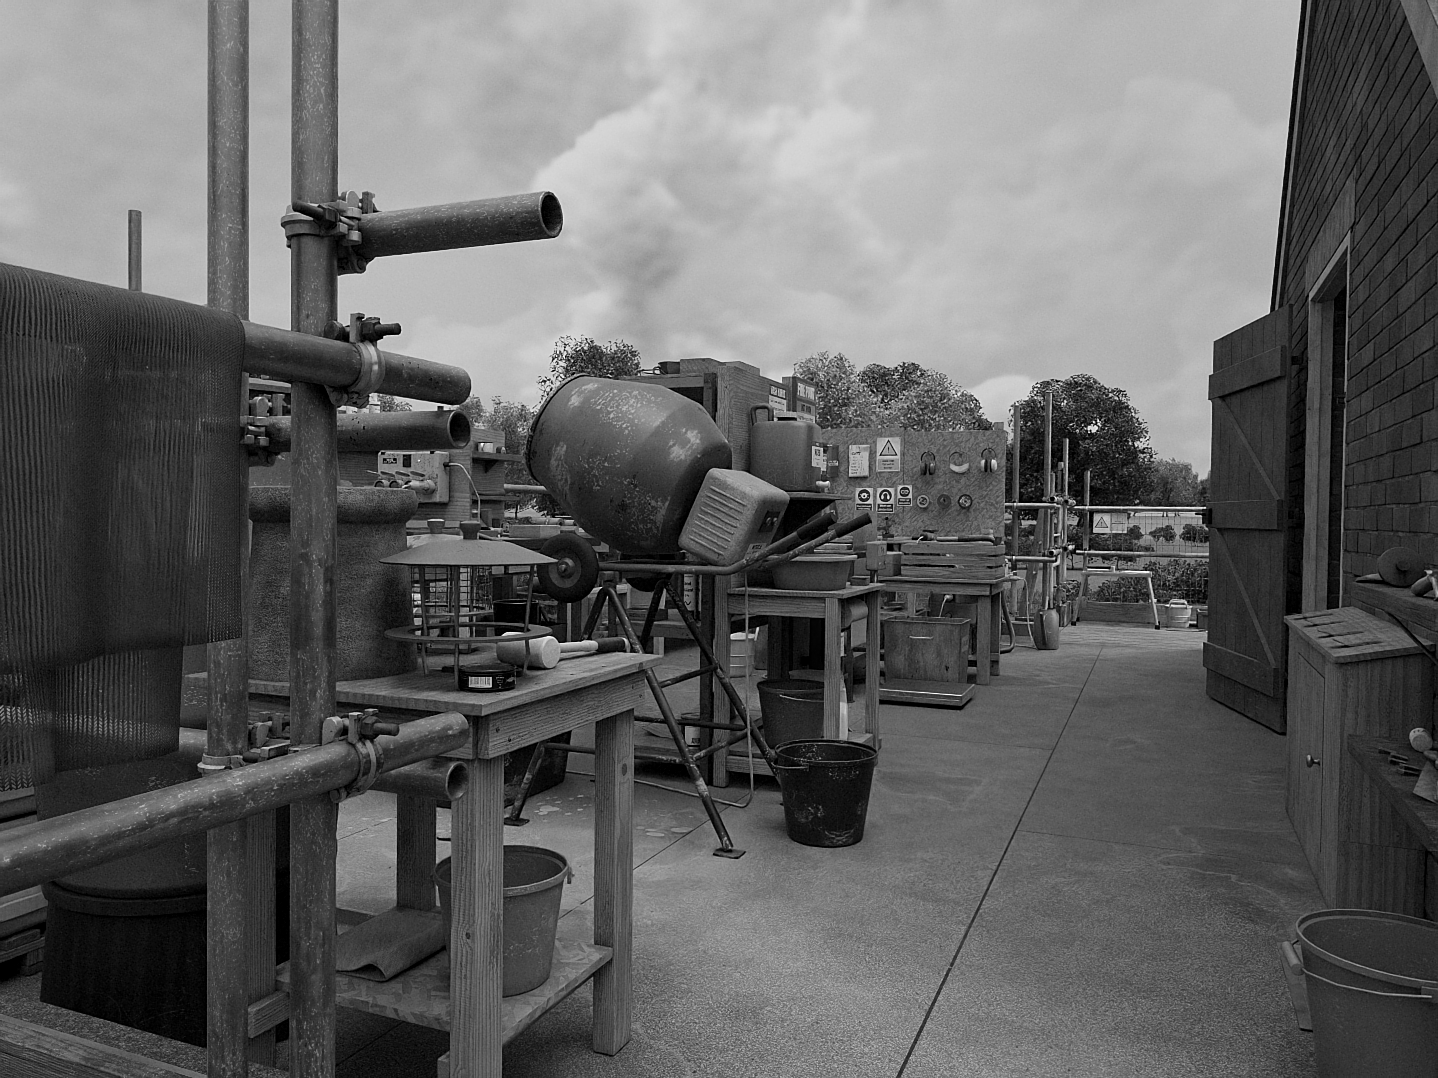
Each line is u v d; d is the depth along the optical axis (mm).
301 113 1137
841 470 8830
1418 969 1894
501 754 1524
